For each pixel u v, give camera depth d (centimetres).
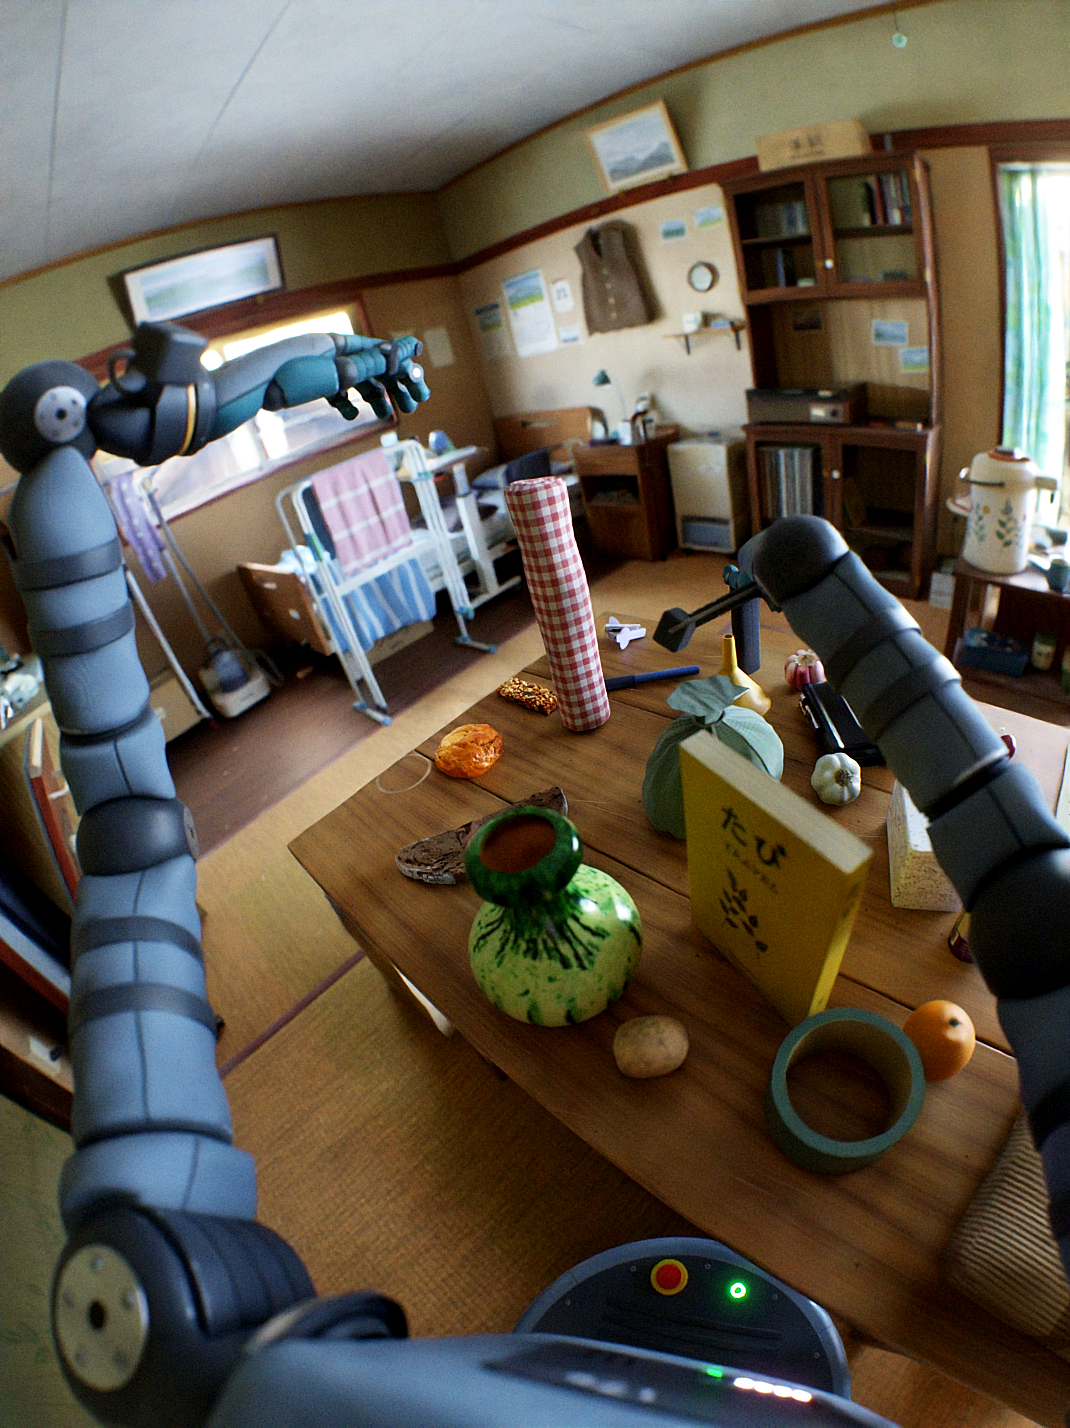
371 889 54.1
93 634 24.2
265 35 79.4
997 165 104.9
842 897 24.3
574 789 59.3
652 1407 9.1
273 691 271.1
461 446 349.5
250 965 136.5
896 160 112.7
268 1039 117.7
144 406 22.1
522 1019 36.2
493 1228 78.9
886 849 43.9
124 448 22.9
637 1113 32.8
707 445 241.3
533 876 31.7
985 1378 14.0
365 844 59.5
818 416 187.6
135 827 28.4
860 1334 48.1
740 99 142.0
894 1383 43.8
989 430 170.8
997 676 137.0
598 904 38.1
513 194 236.9
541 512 50.7
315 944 138.7
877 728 27.9
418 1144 93.6
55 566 21.6
